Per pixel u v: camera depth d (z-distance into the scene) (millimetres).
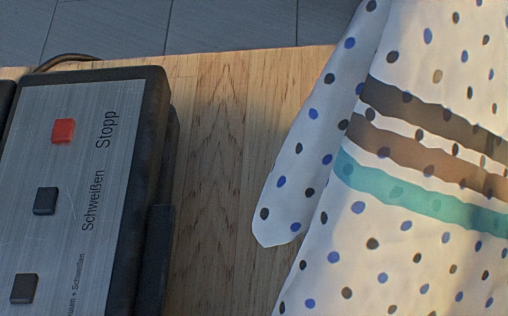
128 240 588
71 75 703
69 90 691
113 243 587
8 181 641
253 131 732
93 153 643
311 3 2231
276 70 773
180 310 635
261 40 2178
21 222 614
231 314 626
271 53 788
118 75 692
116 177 624
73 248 591
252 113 745
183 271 656
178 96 775
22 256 594
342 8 2198
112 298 560
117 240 588
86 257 584
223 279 645
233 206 686
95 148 646
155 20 2303
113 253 582
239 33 2210
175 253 668
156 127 657
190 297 641
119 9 2359
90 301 561
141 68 693
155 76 685
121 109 666
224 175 708
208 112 756
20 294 570
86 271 577
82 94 685
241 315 624
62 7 2410
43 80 705
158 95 674
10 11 2442
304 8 2224
